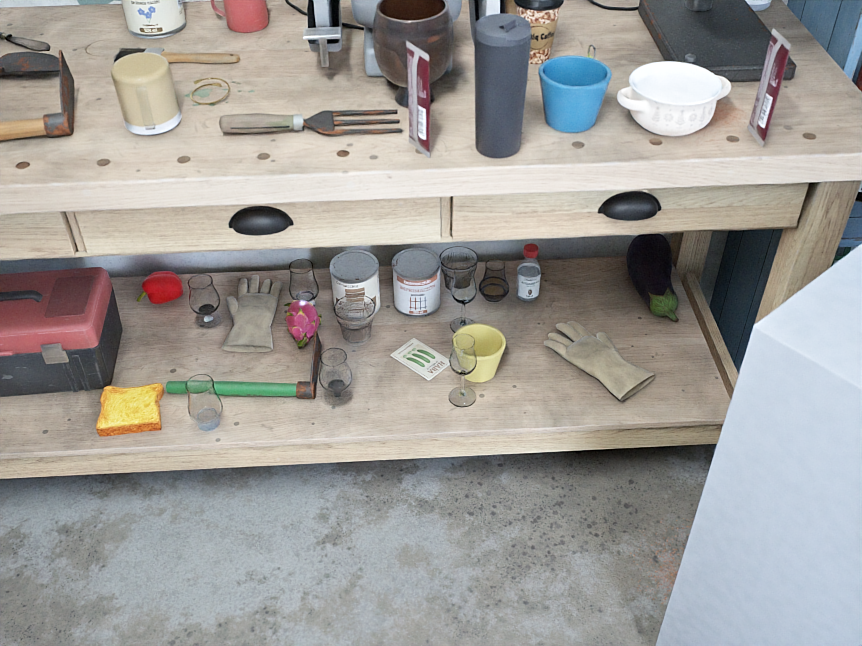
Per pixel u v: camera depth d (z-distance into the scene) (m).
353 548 1.912
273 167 1.354
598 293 2.145
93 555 1.906
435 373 1.946
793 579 1.303
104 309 1.908
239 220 1.438
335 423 1.846
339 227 1.473
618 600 1.815
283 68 1.596
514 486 2.030
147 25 1.674
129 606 1.816
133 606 1.815
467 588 1.838
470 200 1.452
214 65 1.607
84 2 1.817
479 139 1.359
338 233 1.481
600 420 1.846
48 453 1.801
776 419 1.190
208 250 1.507
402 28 1.365
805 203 1.507
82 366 1.871
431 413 1.864
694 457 2.087
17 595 1.837
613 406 1.874
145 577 1.865
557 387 1.916
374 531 1.944
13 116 1.477
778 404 1.176
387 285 2.175
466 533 1.938
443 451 1.875
